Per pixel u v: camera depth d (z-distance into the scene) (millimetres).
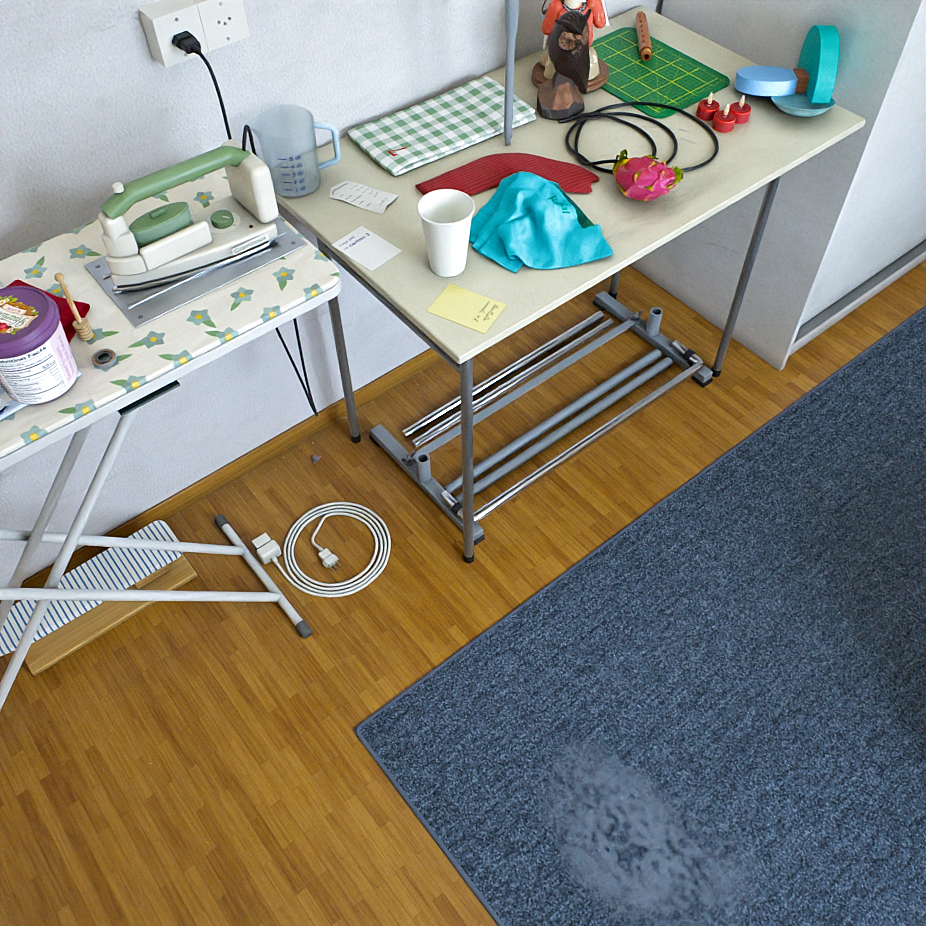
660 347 2375
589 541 2041
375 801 1698
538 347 2389
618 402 2294
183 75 1456
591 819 1667
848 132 1715
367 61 1665
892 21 1657
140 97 1434
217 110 1533
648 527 2056
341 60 1628
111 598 1583
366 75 1683
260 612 1946
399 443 2225
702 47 1902
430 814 1677
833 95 1827
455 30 1749
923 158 2135
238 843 1656
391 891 1601
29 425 1148
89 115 1400
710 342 2419
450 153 1677
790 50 1853
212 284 1303
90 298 1292
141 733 1786
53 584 1514
